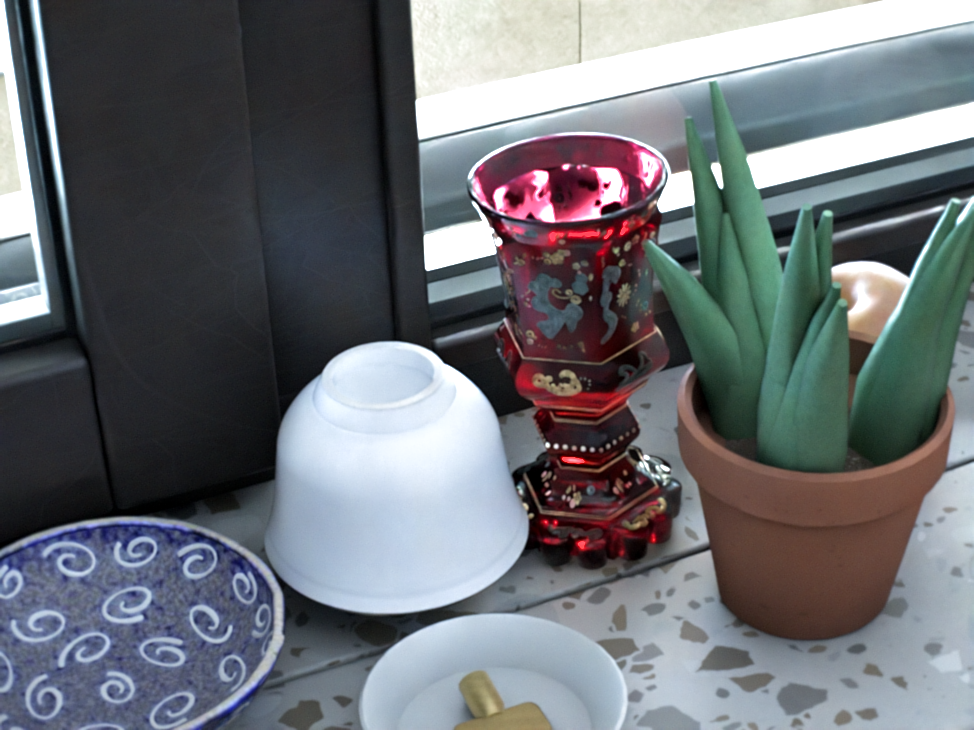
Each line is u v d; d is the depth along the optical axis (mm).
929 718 694
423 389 731
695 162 716
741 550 715
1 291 852
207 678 720
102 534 756
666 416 862
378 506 706
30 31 692
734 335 717
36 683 721
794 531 694
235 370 773
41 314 757
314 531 720
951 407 706
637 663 728
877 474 675
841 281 808
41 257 745
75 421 754
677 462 833
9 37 698
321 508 714
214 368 768
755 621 736
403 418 708
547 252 706
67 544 753
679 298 706
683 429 709
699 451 699
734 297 716
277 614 706
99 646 739
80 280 727
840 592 715
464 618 721
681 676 720
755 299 719
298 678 729
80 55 684
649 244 697
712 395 728
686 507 807
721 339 714
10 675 720
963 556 771
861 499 679
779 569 710
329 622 754
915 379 693
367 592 720
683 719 701
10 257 878
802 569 706
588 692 702
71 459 762
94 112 697
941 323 687
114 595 753
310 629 751
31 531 770
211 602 744
